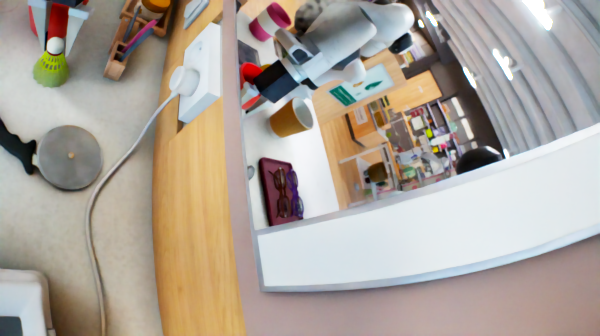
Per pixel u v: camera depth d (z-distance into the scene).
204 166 0.264
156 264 0.318
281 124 0.166
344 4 0.148
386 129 0.119
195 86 0.299
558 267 0.062
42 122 0.241
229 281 0.208
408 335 0.100
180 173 0.301
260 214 0.165
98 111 0.320
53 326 0.178
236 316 0.196
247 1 0.235
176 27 0.467
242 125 0.196
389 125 0.118
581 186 0.055
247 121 0.191
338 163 0.134
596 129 0.053
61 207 0.241
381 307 0.113
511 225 0.073
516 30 0.077
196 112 0.315
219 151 0.250
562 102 0.064
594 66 0.051
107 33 0.356
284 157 0.160
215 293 0.219
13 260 0.168
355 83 0.134
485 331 0.077
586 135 0.056
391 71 0.121
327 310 0.132
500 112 0.083
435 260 0.091
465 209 0.087
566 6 0.058
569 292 0.056
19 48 0.214
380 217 0.111
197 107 0.305
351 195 0.125
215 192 0.242
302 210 0.144
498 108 0.084
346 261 0.118
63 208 0.243
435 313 0.095
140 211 0.337
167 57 0.450
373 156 0.121
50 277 0.200
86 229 0.258
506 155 0.080
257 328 0.163
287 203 0.152
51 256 0.210
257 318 0.165
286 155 0.159
